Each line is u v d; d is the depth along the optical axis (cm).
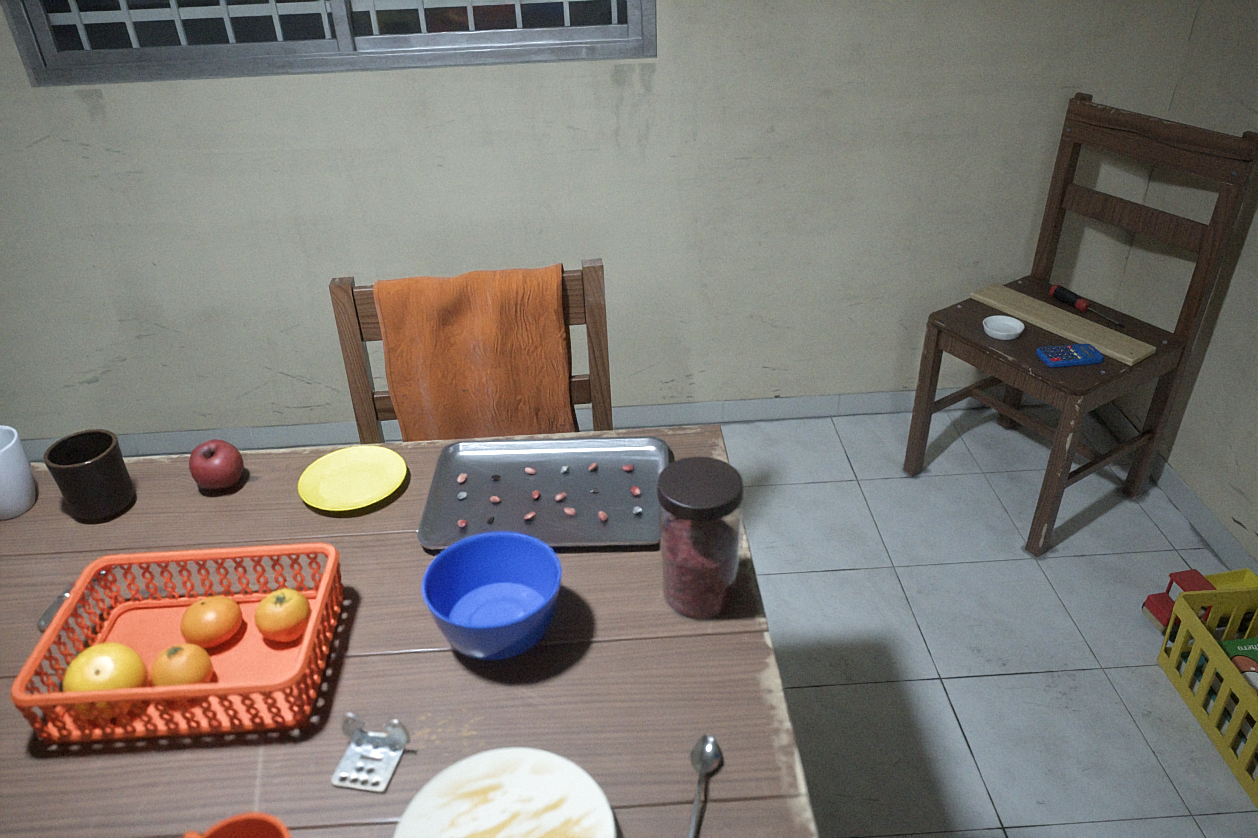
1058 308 219.3
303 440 265.4
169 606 106.8
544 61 214.7
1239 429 207.9
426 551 113.8
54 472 115.2
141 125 216.4
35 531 119.6
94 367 250.2
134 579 105.1
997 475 244.3
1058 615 202.9
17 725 94.2
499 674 97.5
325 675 98.2
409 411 153.5
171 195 225.8
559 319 147.1
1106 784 168.6
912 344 258.9
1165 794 166.6
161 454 265.3
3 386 252.0
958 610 205.1
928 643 197.6
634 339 253.7
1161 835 160.2
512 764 86.6
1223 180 192.1
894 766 173.2
